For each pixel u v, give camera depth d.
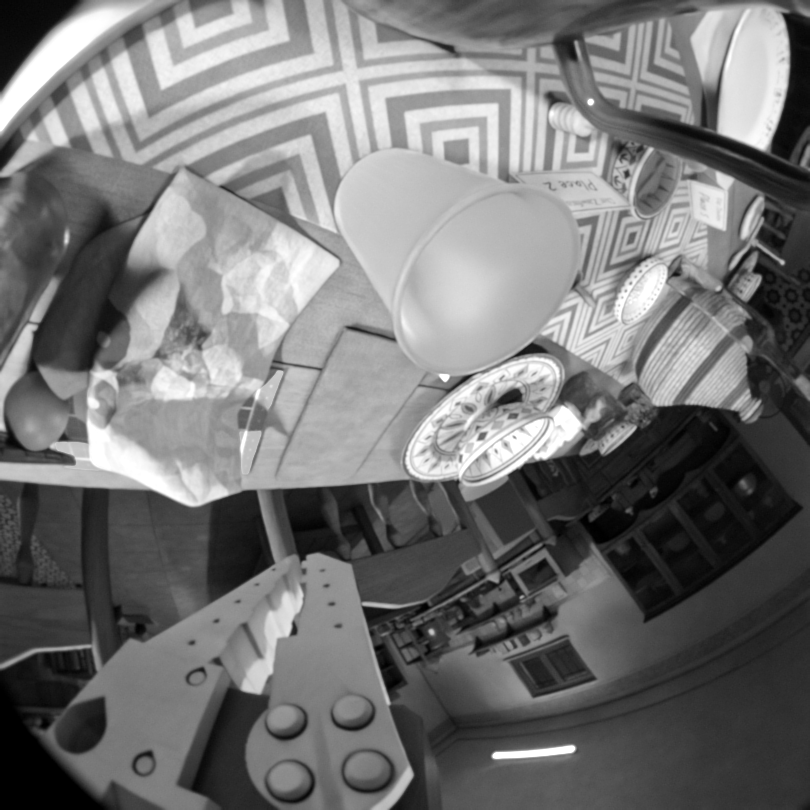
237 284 0.135
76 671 0.564
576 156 0.193
